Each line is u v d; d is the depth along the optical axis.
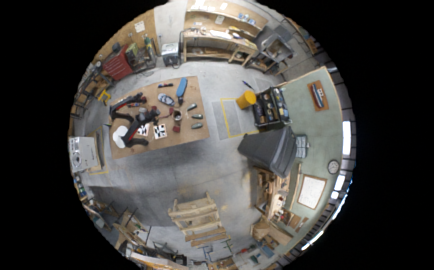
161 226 1.470
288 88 1.229
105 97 1.016
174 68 1.582
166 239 1.441
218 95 1.924
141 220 1.301
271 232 1.748
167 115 0.893
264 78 2.425
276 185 1.385
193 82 0.990
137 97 0.609
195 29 0.871
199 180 1.803
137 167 1.434
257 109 2.022
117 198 1.130
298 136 1.226
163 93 0.892
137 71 1.236
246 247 2.450
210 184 1.867
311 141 1.007
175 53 1.197
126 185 1.300
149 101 0.846
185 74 1.710
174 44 1.060
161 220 1.497
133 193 1.346
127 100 0.510
